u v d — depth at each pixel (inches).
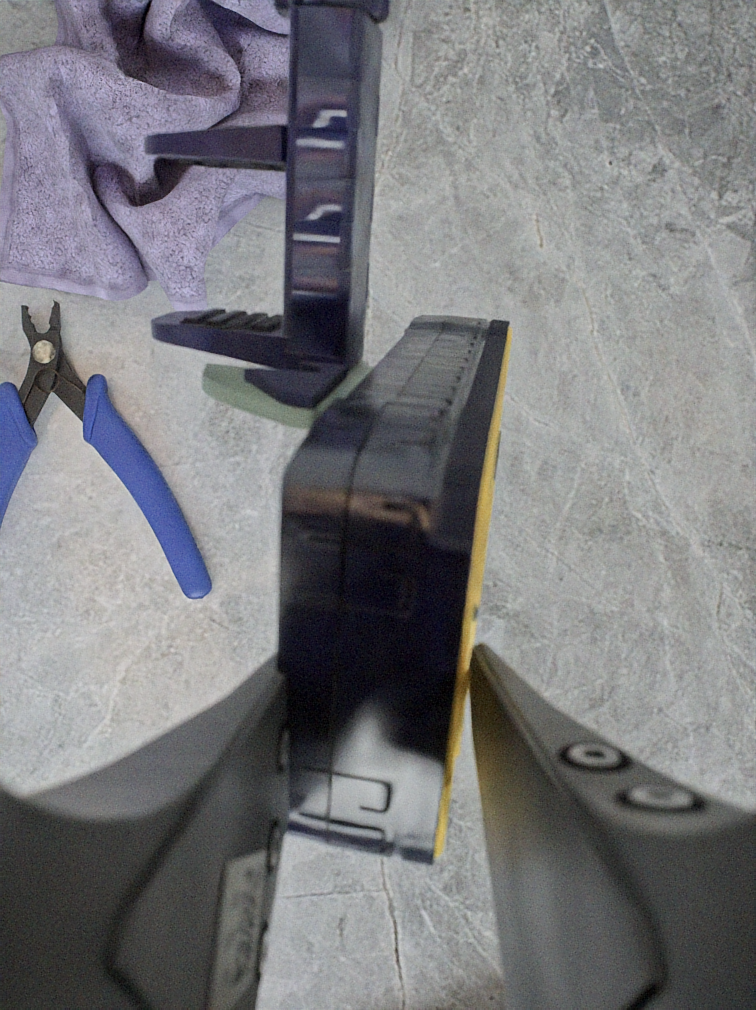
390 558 4.46
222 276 15.10
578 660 15.10
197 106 13.32
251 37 14.62
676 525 15.25
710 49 15.57
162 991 2.65
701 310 15.40
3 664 14.73
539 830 3.55
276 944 14.74
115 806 2.67
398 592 4.53
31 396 14.52
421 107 15.33
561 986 3.22
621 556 15.19
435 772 4.95
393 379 6.47
